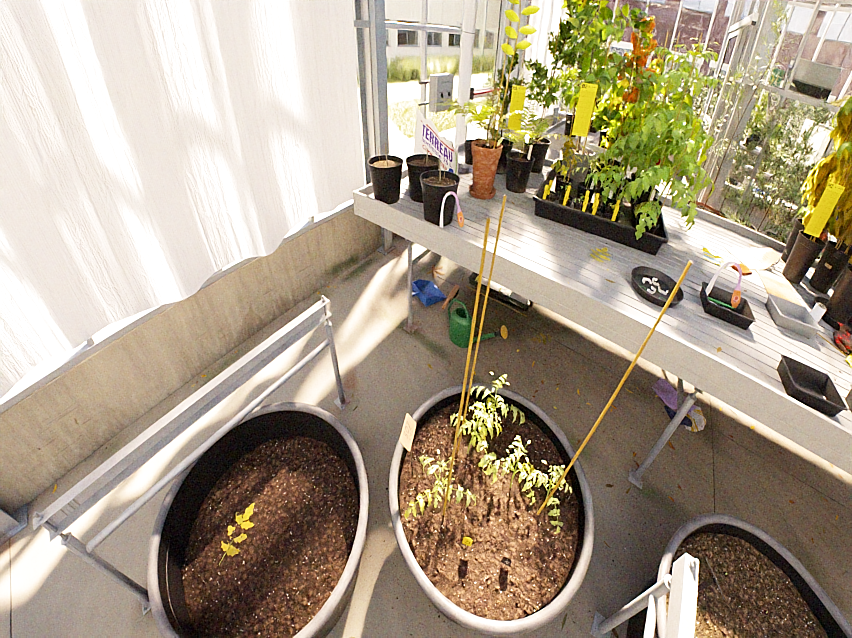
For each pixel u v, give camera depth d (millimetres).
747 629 786
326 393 1853
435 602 868
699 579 916
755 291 1379
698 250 1654
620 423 1742
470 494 1065
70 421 1336
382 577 1214
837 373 977
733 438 1641
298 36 1588
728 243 1754
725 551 961
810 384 938
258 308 2141
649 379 1978
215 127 1442
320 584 1009
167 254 1384
